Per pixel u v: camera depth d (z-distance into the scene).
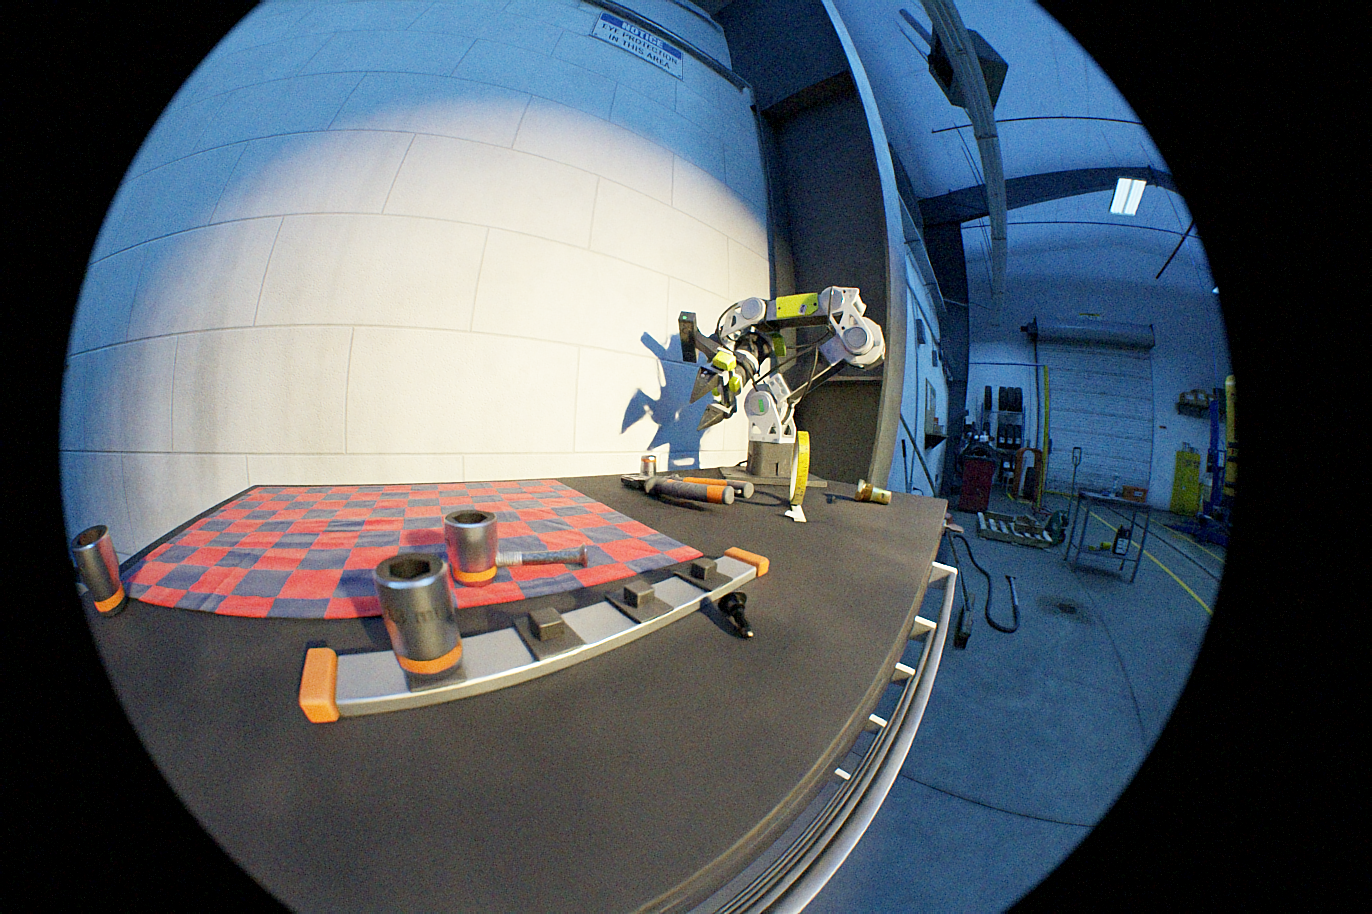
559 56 0.426
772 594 0.166
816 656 0.108
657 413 0.708
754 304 0.535
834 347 0.453
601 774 0.058
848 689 0.085
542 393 0.560
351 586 0.115
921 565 0.181
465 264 0.450
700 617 0.145
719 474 0.603
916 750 0.560
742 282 0.838
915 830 0.255
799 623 0.135
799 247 0.893
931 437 2.904
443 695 0.071
